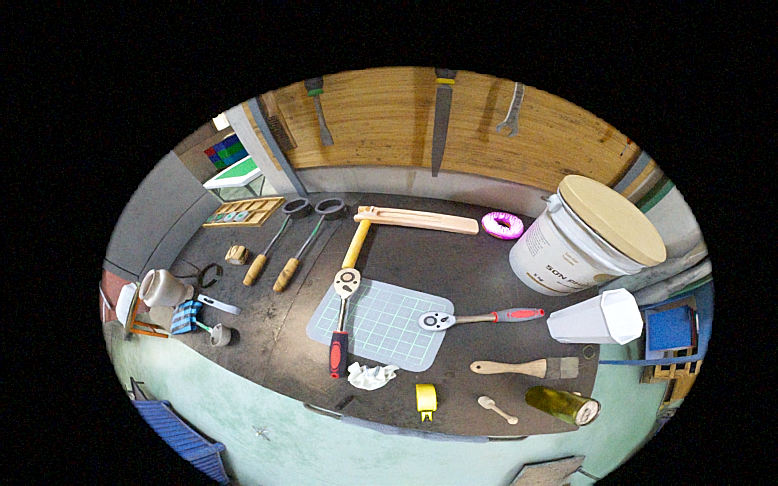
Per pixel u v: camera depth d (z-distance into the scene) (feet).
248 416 2.894
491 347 1.021
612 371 3.123
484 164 0.985
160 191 0.757
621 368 3.118
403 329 1.064
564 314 0.908
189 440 1.612
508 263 1.234
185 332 1.051
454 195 1.431
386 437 2.864
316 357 1.010
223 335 0.941
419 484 2.309
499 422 0.843
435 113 0.560
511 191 1.220
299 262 1.217
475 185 1.260
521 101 0.320
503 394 0.912
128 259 0.743
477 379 0.953
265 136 0.747
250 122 0.545
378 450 2.734
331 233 1.358
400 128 0.783
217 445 2.181
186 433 1.832
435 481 2.342
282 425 2.881
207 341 1.030
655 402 2.344
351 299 1.138
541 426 0.806
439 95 0.413
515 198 1.283
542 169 0.869
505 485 2.098
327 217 1.362
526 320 1.029
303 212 1.393
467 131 0.730
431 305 1.117
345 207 1.371
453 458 2.620
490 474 2.342
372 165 1.215
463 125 0.685
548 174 0.893
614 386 2.951
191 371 3.209
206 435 2.413
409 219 1.279
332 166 1.248
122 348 3.046
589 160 0.613
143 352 3.217
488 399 0.851
